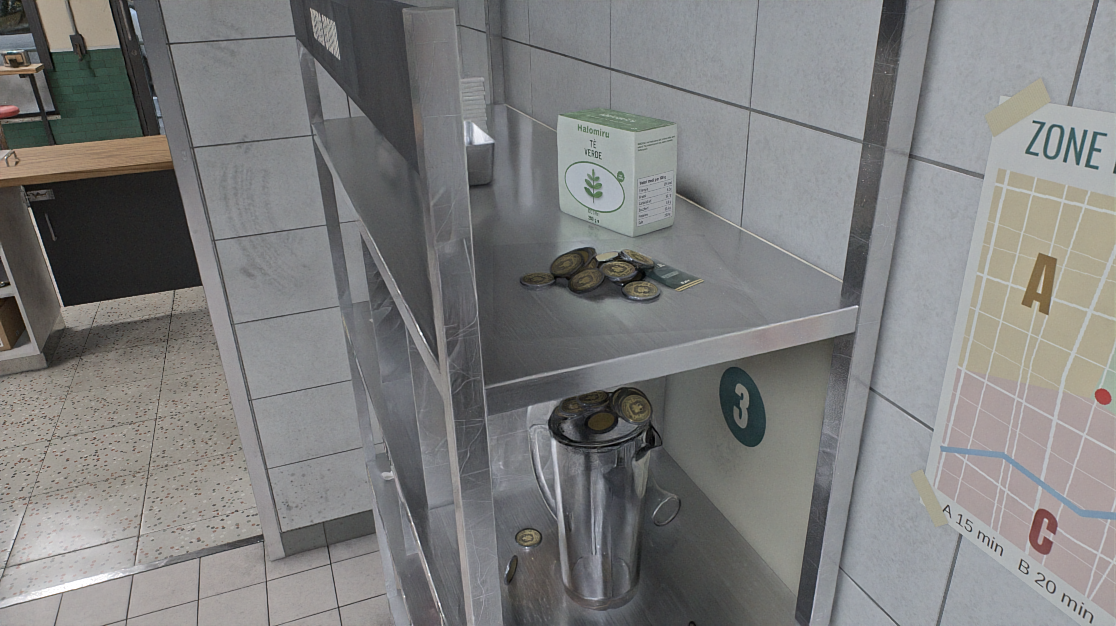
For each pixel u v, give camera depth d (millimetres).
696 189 1087
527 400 659
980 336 678
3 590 2454
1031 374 637
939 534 770
